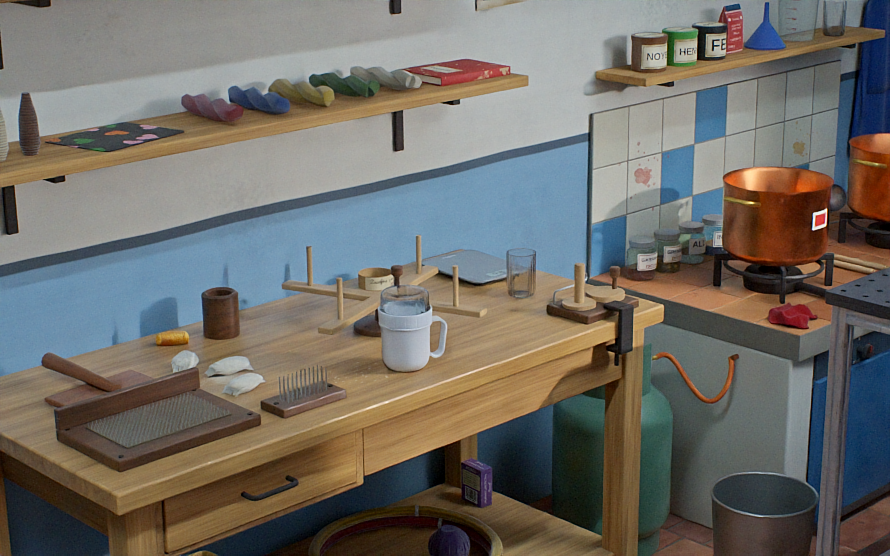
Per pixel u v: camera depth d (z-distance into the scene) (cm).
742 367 407.3
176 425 288.0
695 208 463.9
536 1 402.8
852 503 435.6
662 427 401.0
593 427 397.1
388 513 385.8
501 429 428.3
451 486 410.0
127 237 334.0
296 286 349.7
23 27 307.6
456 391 317.7
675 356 422.4
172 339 334.4
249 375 311.9
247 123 324.4
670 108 446.2
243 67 345.1
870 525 428.4
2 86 307.2
